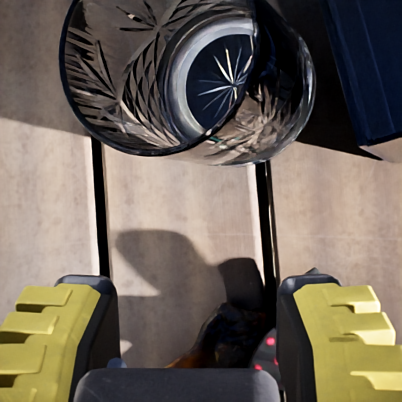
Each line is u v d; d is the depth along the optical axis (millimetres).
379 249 389
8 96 469
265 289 410
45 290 187
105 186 443
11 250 460
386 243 388
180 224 426
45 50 462
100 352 178
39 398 153
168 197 429
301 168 406
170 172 430
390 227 388
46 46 462
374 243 390
